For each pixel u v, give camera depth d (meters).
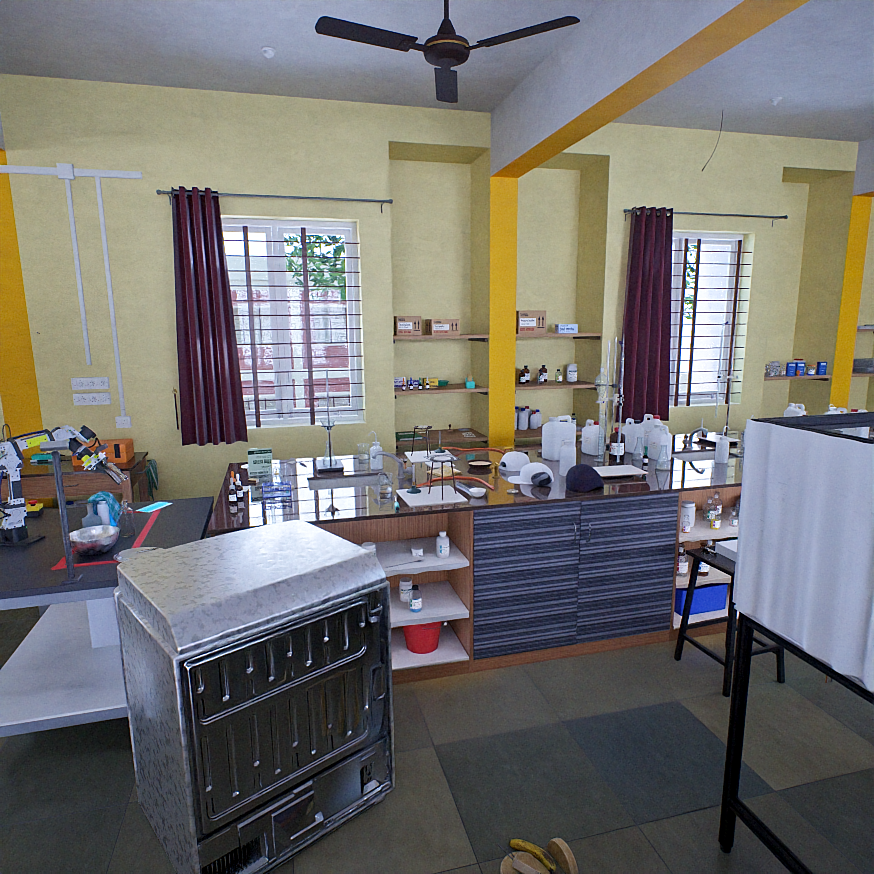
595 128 3.904
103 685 2.664
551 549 3.134
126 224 4.541
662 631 3.414
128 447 4.536
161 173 4.539
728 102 4.887
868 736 2.637
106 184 4.462
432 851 2.085
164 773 1.911
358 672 2.127
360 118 4.819
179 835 1.875
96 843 2.131
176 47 3.824
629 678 3.085
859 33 3.733
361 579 2.087
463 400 6.039
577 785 2.375
